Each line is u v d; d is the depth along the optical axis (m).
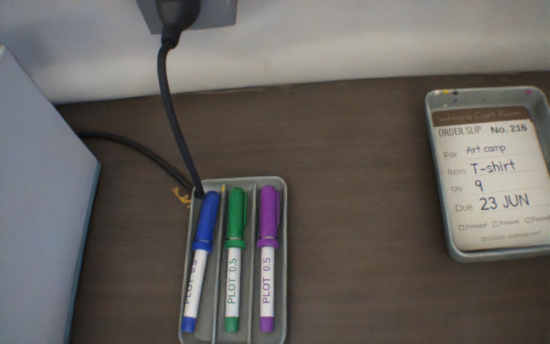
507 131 0.438
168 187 0.470
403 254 0.400
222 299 0.400
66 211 0.413
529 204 0.397
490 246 0.384
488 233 0.390
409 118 0.470
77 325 0.408
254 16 0.437
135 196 0.470
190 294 0.391
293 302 0.393
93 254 0.443
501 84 0.475
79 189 0.440
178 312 0.403
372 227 0.417
